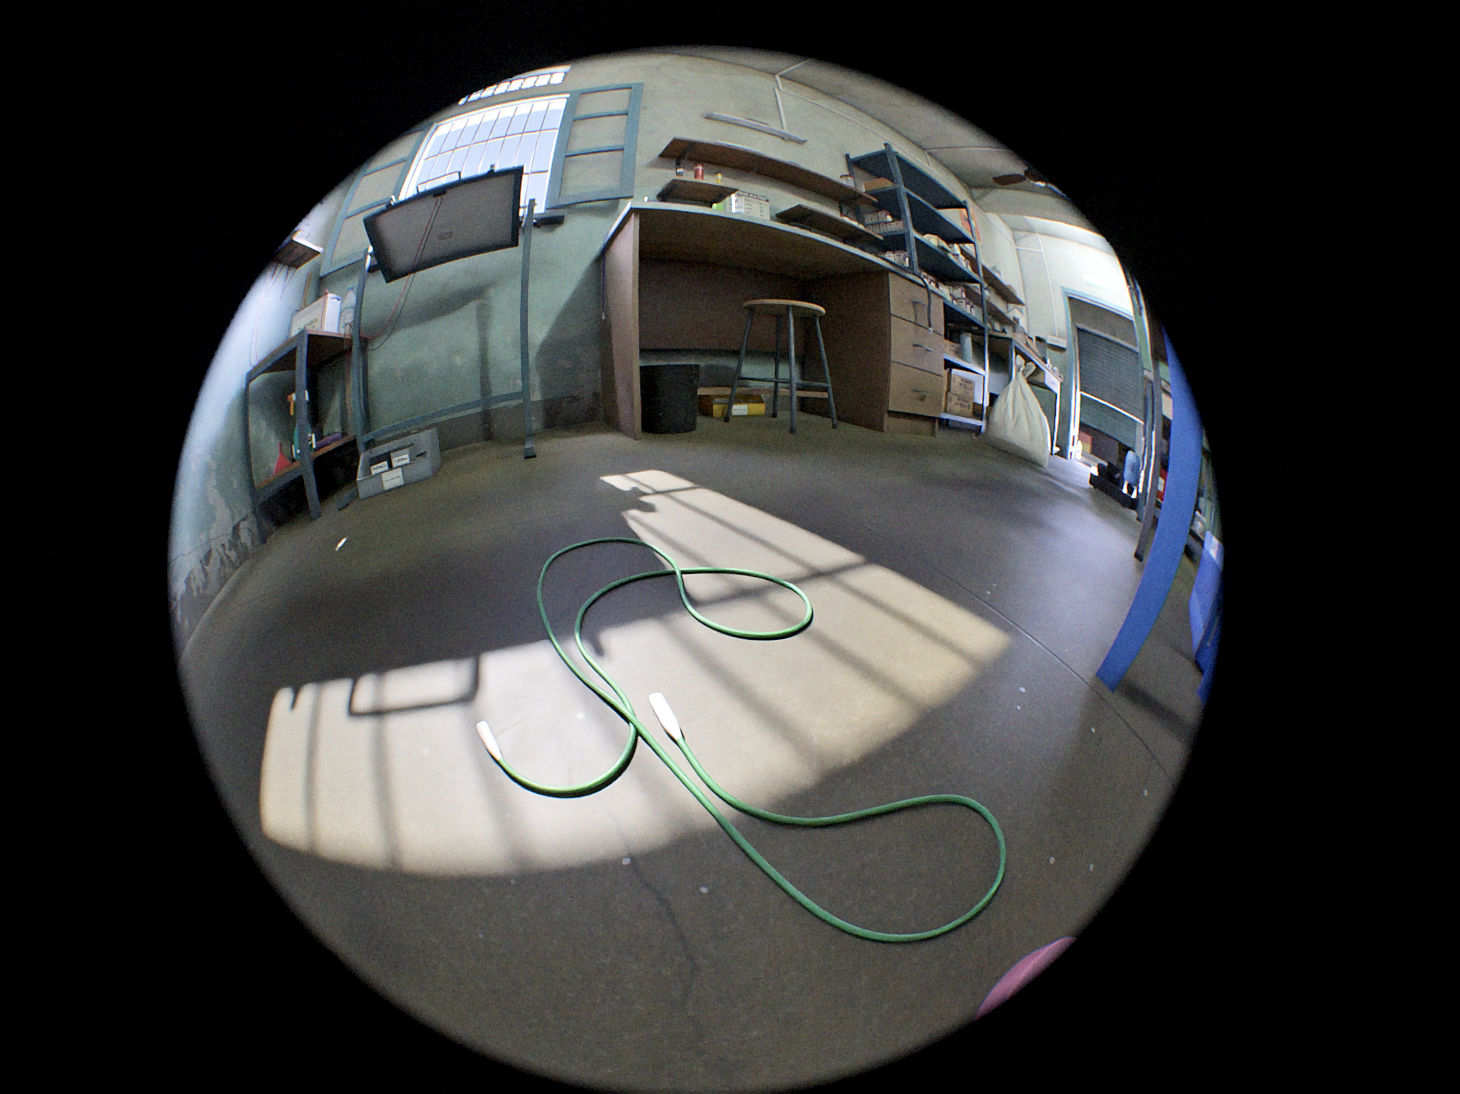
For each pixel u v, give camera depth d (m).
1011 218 1.353
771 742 0.225
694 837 0.169
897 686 0.258
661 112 0.723
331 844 0.100
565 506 0.600
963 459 1.111
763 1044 0.052
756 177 1.125
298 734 0.164
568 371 1.398
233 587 0.364
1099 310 1.683
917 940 0.091
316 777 0.140
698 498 0.616
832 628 0.325
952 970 0.062
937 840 0.144
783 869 0.149
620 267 0.918
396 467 0.814
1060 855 0.091
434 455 0.923
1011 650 0.275
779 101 0.715
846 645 0.304
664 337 1.428
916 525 0.534
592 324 1.335
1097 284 0.926
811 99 0.689
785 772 0.205
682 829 0.174
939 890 0.115
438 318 1.040
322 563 0.453
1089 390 2.840
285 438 0.715
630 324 0.922
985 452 1.392
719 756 0.217
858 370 1.418
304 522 0.714
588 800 0.187
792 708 0.249
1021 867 0.102
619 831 0.171
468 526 0.546
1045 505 0.726
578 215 1.030
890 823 0.163
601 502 0.609
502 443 1.256
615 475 0.749
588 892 0.136
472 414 1.313
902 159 0.833
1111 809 0.089
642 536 0.491
